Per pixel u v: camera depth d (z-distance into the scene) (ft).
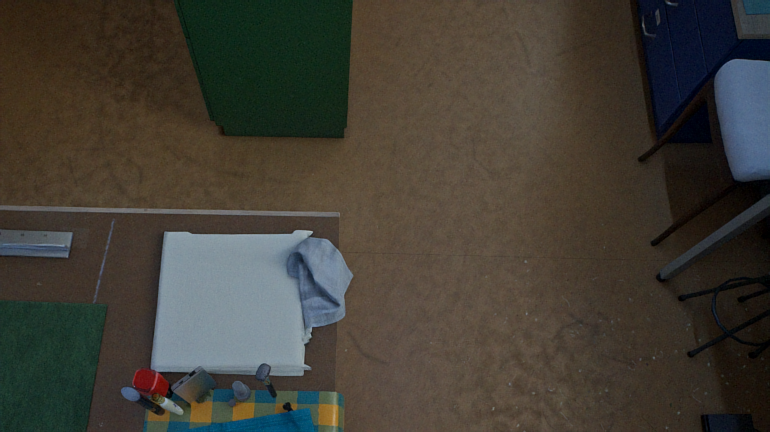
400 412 6.031
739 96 5.301
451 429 5.977
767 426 5.983
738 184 5.321
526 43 7.481
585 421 6.000
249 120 6.757
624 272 6.509
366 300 6.406
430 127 7.094
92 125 7.105
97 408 3.036
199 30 5.484
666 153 6.978
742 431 5.767
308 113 6.609
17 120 7.126
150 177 6.883
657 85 6.832
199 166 6.928
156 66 7.375
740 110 5.264
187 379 2.706
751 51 5.647
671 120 6.623
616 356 6.212
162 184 6.853
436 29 7.552
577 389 6.103
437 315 6.353
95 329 3.159
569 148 7.002
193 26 5.440
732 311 6.366
